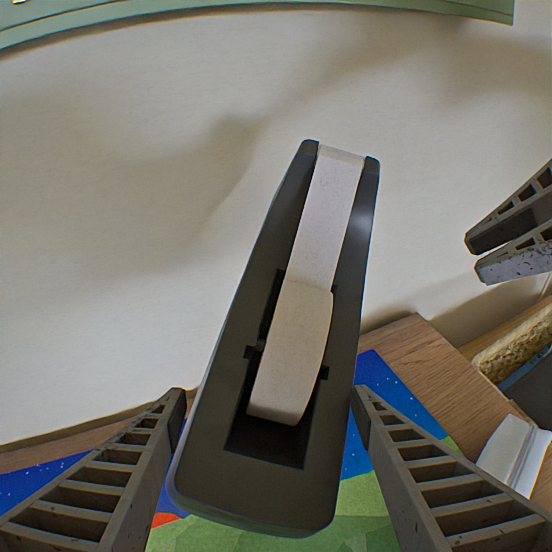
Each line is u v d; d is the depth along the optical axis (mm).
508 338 591
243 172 378
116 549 65
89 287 369
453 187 518
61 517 71
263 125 360
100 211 335
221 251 415
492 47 416
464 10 302
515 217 134
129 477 91
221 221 396
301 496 119
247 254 431
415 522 76
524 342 637
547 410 561
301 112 368
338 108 382
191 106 322
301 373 139
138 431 112
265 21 304
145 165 332
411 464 94
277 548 336
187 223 381
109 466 92
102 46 261
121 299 392
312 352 140
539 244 118
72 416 443
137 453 101
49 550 61
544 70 477
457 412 459
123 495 81
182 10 272
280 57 329
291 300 149
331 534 348
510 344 600
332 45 341
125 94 291
